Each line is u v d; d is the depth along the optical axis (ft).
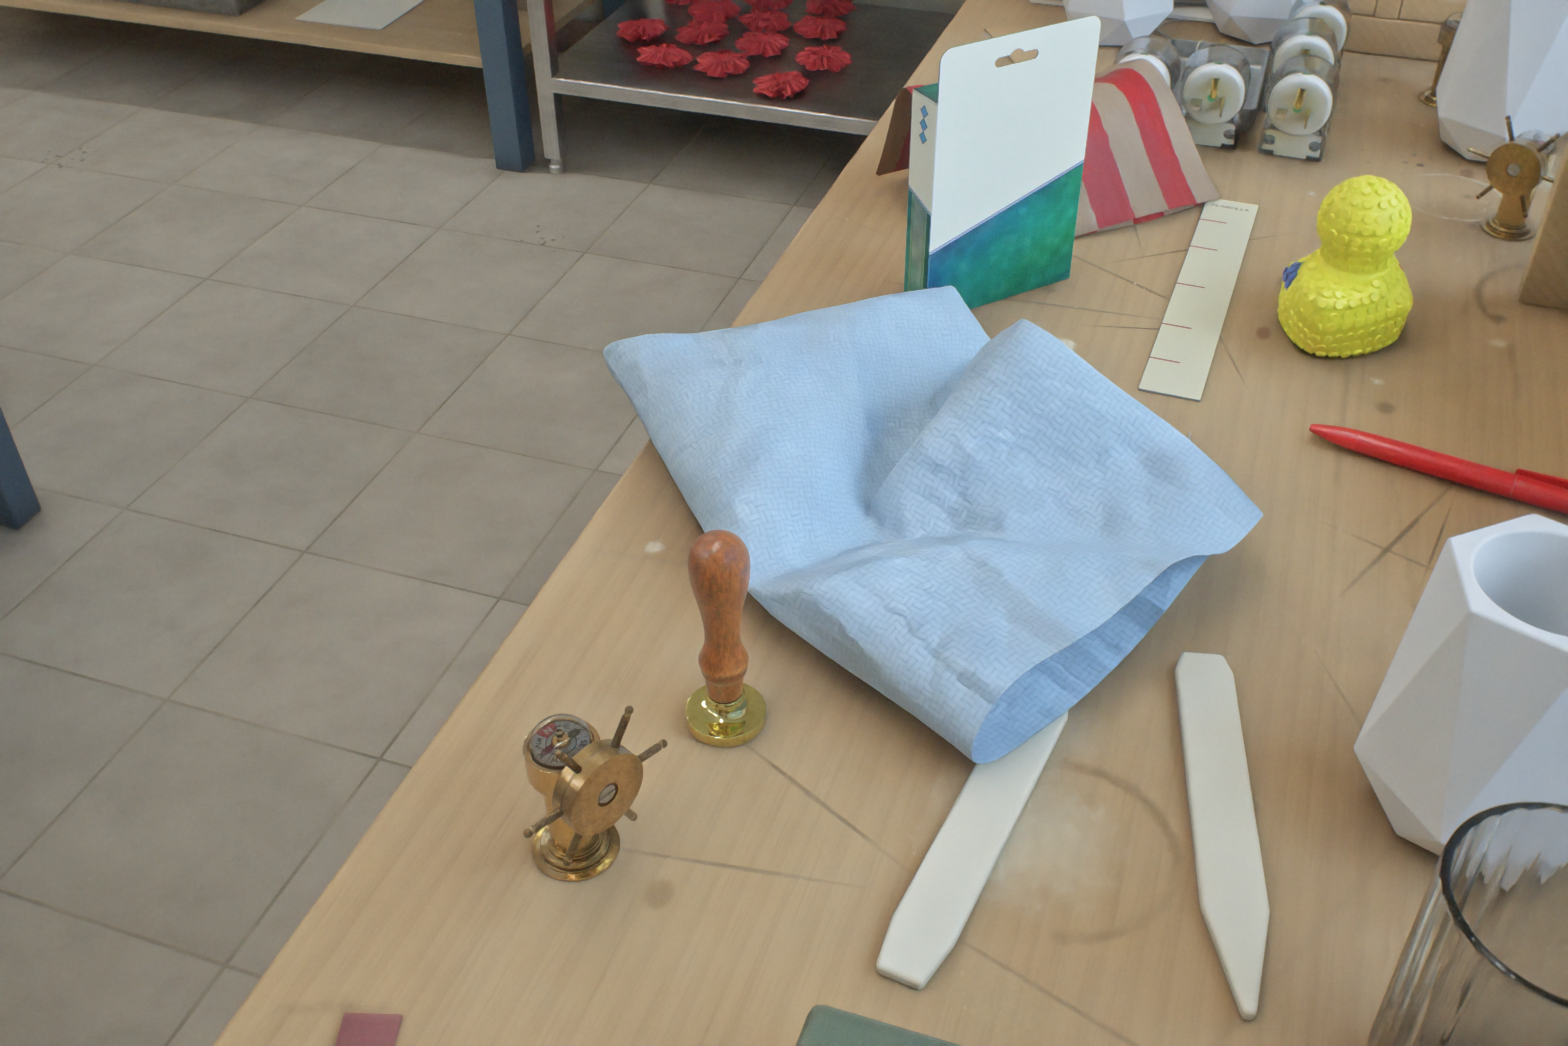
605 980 1.535
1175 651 1.914
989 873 1.625
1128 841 1.673
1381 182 2.370
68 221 9.277
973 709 1.687
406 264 8.808
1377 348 2.452
